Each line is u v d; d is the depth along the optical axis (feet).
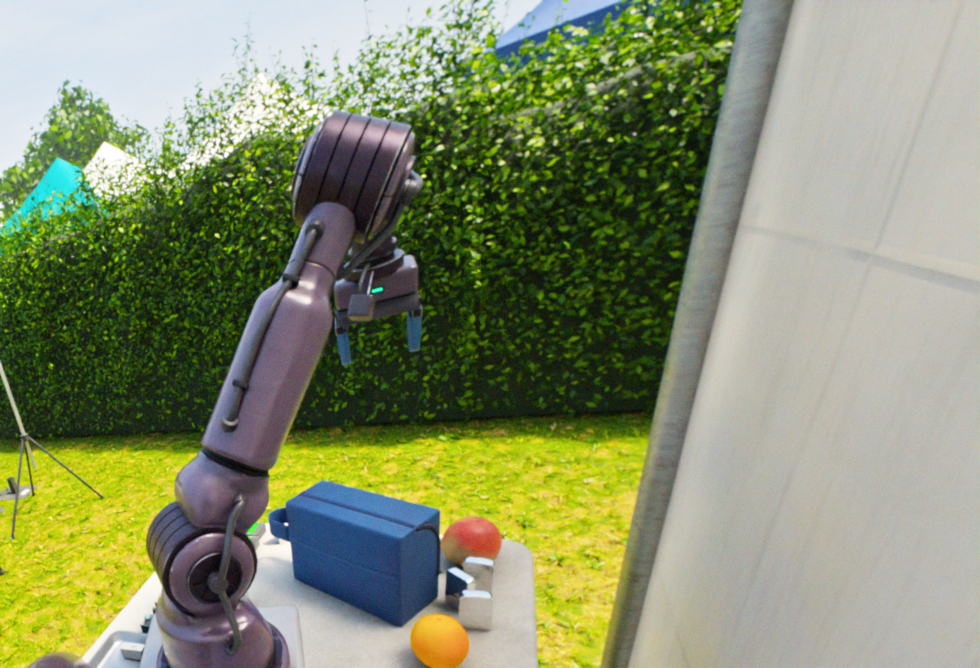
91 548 9.113
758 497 1.663
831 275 1.377
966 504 0.944
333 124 1.136
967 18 1.018
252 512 1.340
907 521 1.070
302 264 1.197
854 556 1.211
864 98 1.292
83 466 12.986
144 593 3.219
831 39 1.443
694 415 2.260
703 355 2.186
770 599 1.546
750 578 1.676
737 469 1.807
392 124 1.122
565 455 7.906
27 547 9.784
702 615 2.011
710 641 1.930
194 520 1.340
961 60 1.023
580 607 5.343
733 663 1.742
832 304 1.366
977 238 0.957
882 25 1.245
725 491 1.887
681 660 2.183
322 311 1.195
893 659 1.081
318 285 1.214
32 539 10.034
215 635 1.427
